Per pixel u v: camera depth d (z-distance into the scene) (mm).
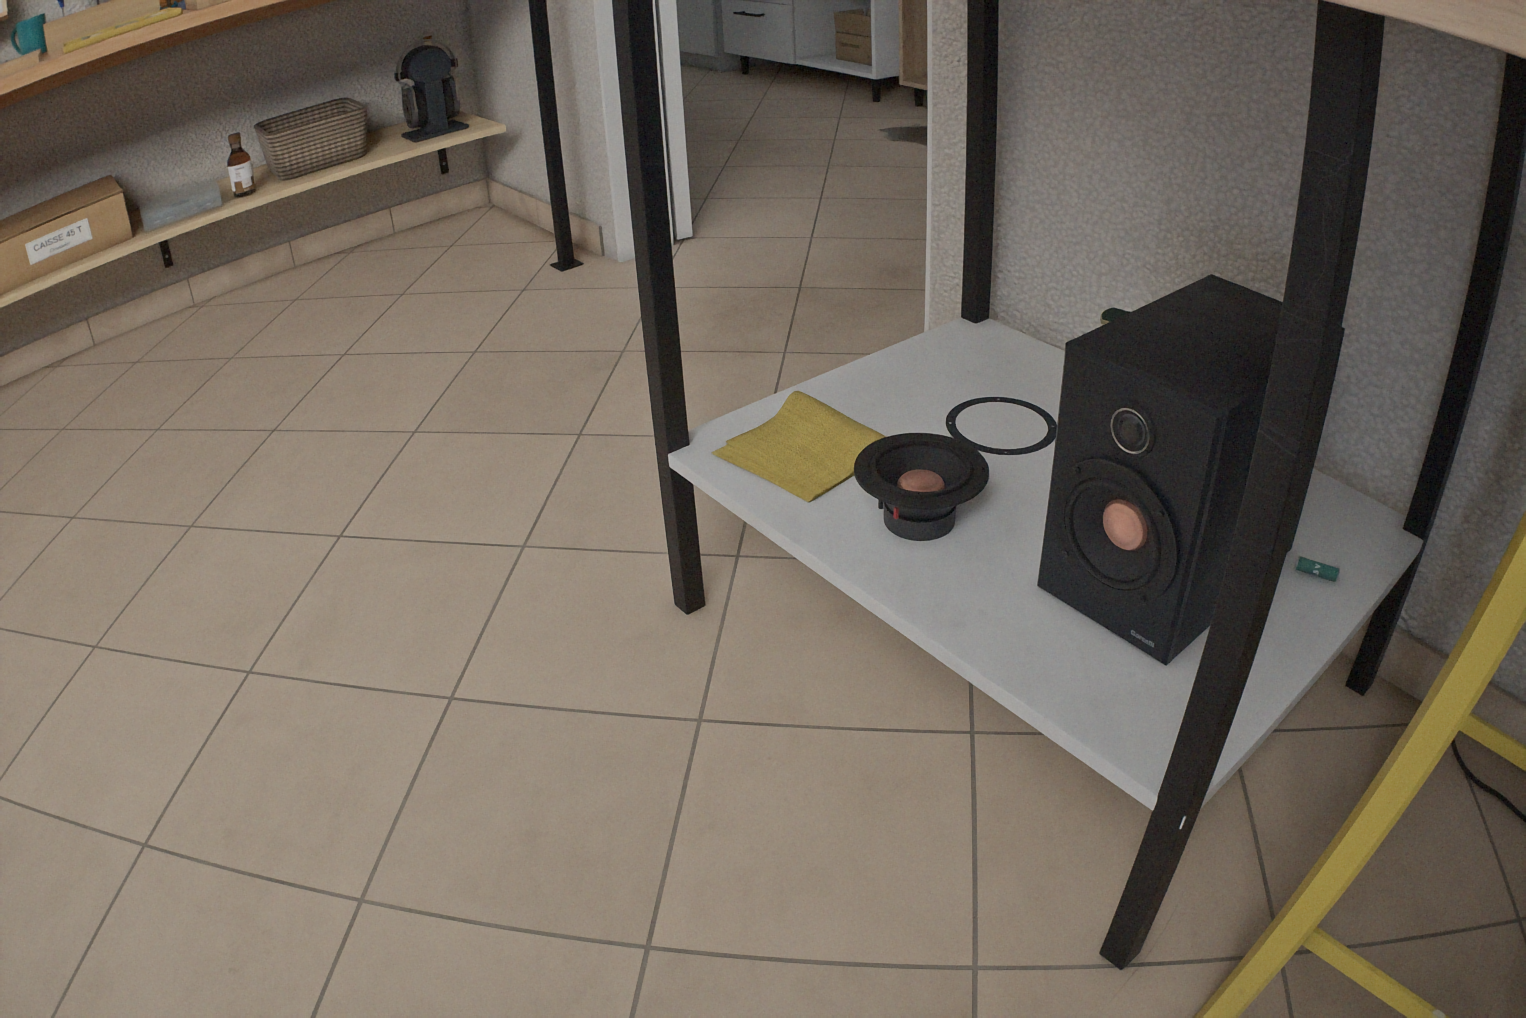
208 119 2226
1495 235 794
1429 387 973
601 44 2088
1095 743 797
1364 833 584
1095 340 829
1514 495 918
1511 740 757
